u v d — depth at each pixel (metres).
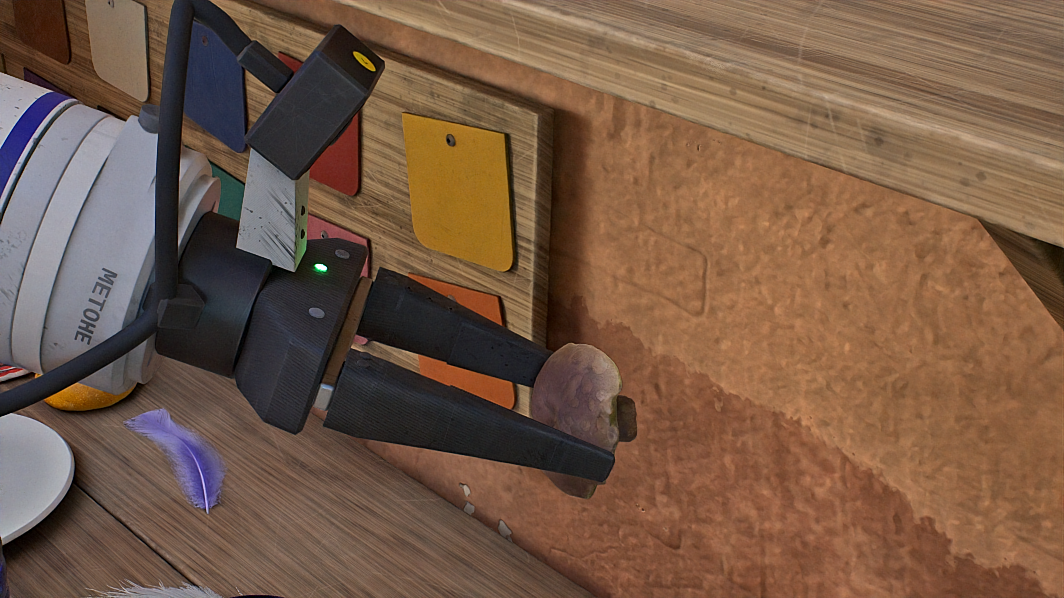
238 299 0.470
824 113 0.337
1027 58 0.363
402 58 0.760
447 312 0.527
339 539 0.837
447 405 0.466
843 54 0.362
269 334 0.460
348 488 0.884
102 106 1.021
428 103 0.745
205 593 0.782
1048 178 0.300
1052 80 0.347
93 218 0.447
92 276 0.446
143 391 0.982
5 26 1.096
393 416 0.463
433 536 0.842
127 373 0.476
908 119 0.321
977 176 0.312
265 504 0.866
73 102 0.480
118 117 1.004
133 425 0.941
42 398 0.444
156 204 0.431
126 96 0.989
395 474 0.899
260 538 0.836
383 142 0.786
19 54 1.094
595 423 0.490
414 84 0.749
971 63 0.358
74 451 0.913
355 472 0.900
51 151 0.450
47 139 0.453
